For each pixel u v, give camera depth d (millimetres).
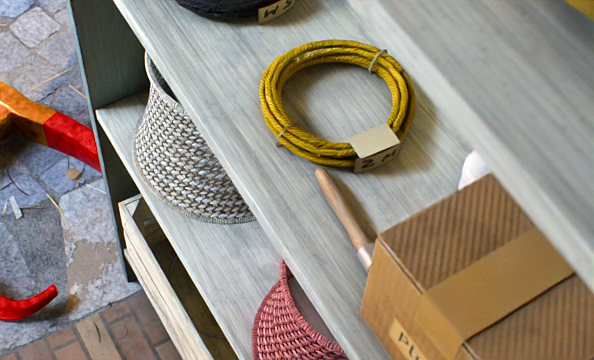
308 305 1160
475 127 439
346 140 853
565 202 410
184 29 921
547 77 451
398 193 822
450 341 626
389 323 708
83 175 1861
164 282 1407
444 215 668
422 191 825
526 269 645
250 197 815
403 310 673
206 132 854
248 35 920
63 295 1713
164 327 1683
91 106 1312
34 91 1975
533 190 417
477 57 456
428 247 652
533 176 418
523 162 422
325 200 815
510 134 430
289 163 836
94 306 1701
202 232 1213
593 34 468
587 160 424
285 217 804
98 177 1861
